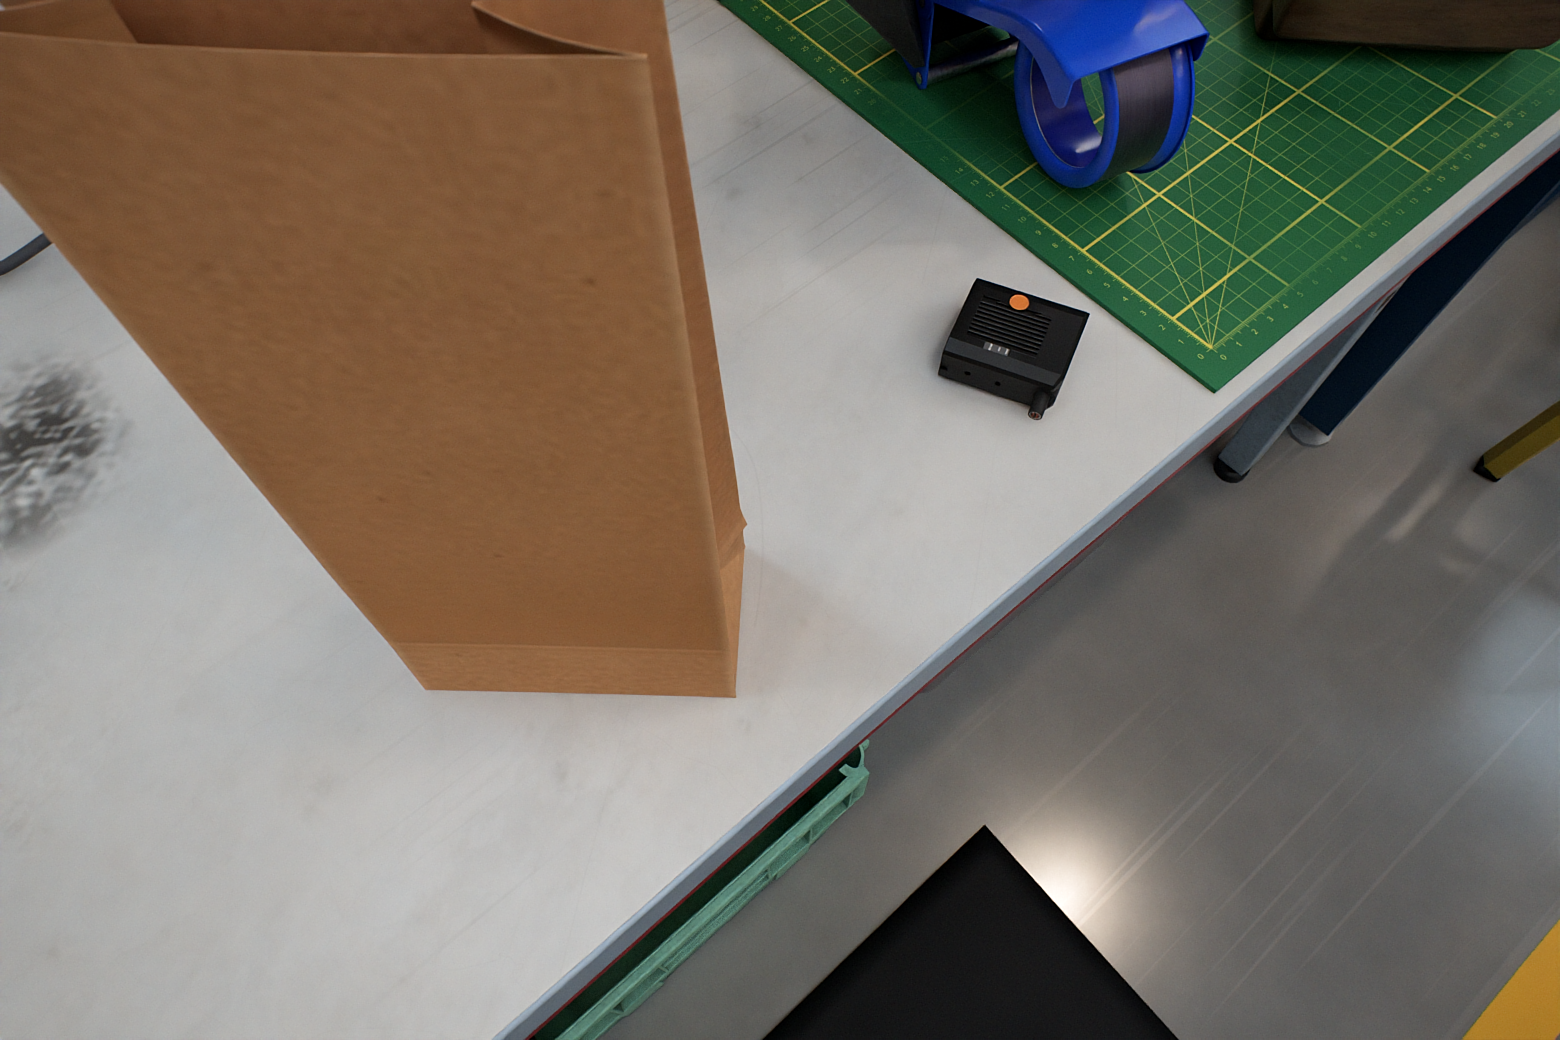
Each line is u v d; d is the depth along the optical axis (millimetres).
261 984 316
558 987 315
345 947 320
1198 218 455
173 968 319
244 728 354
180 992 316
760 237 457
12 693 361
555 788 342
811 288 443
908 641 365
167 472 402
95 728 354
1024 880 1174
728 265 450
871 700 355
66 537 389
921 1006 1115
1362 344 1285
